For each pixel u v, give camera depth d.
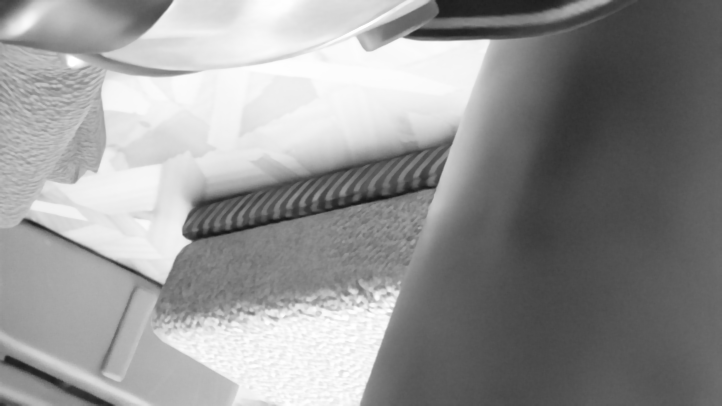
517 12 0.205
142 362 0.400
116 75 0.313
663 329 0.198
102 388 0.396
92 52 0.137
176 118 0.321
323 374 0.329
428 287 0.212
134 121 0.328
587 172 0.207
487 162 0.216
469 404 0.197
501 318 0.201
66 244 0.400
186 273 0.342
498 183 0.212
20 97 0.276
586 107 0.211
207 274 0.334
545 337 0.198
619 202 0.204
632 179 0.205
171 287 0.344
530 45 0.222
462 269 0.208
